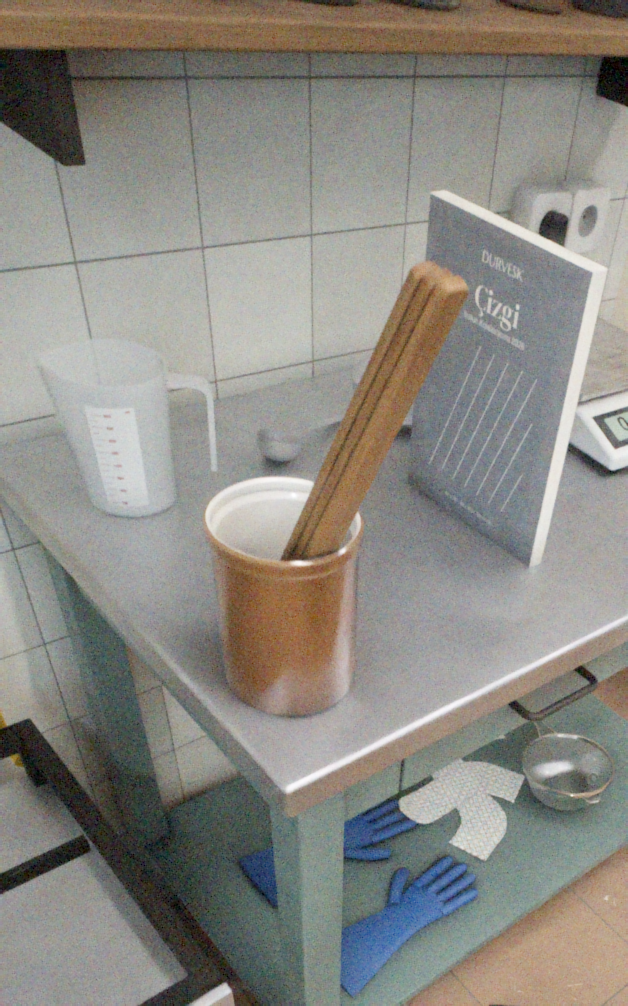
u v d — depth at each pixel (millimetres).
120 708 1210
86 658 1119
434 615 866
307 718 747
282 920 981
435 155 1080
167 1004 874
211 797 1533
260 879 1419
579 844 1583
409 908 1423
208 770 1558
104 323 945
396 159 1049
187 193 916
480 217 770
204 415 1059
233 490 675
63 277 889
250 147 929
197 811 1508
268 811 1530
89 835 1007
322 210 1028
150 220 909
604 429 1094
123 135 844
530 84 1104
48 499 900
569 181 1242
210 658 778
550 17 911
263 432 1006
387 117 1008
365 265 1113
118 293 935
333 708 759
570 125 1185
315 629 678
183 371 1041
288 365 1132
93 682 1152
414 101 1017
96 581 828
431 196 797
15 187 813
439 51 802
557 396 804
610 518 1037
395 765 862
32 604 1107
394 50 774
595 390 1098
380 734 747
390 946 1374
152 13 643
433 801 1596
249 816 1517
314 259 1061
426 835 1546
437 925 1426
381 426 503
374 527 953
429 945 1399
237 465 995
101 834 996
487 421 882
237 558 621
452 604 882
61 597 1071
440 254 822
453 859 1520
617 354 1183
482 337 834
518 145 1151
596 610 911
